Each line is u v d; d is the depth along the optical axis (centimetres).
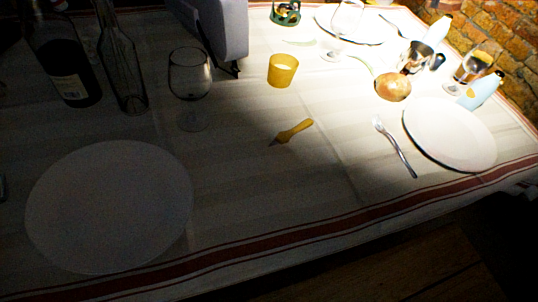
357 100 73.5
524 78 125.3
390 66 85.9
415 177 61.1
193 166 54.3
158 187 49.9
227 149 57.9
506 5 123.6
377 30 96.4
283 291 71.3
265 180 55.2
